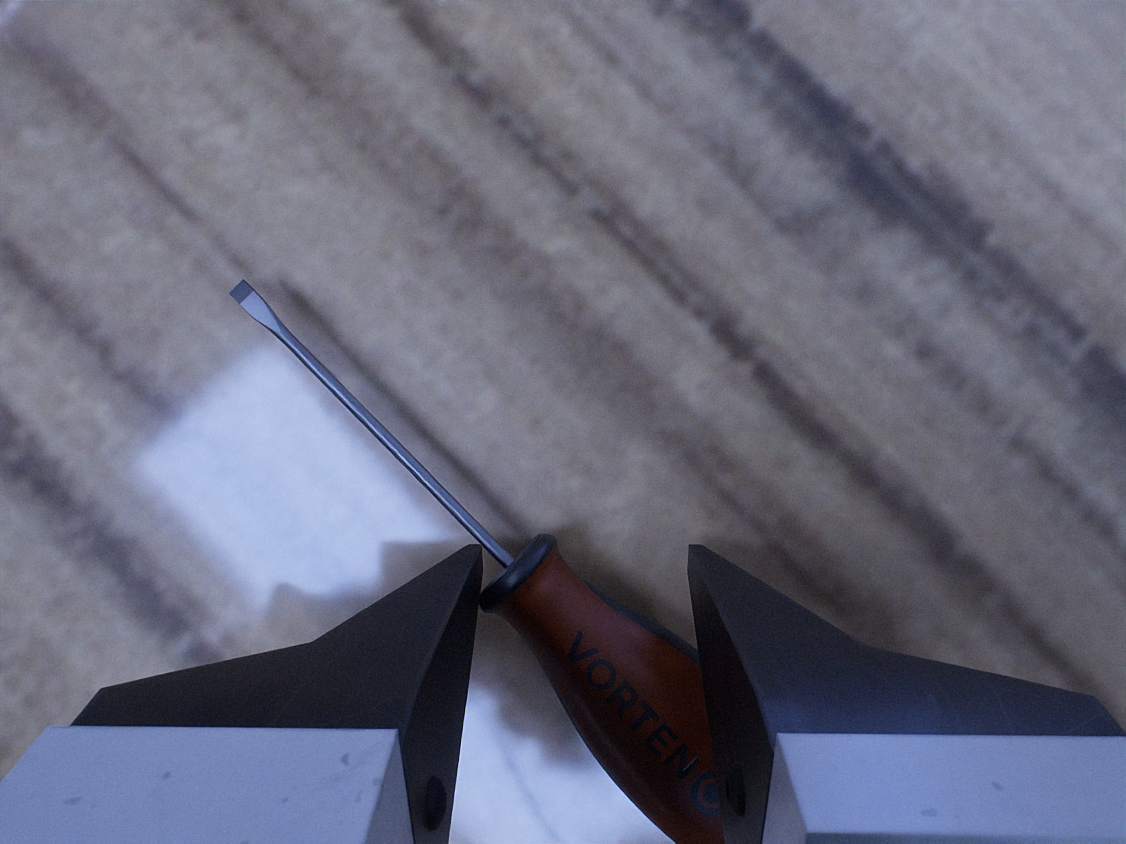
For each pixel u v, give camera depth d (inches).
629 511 5.77
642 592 5.75
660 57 5.86
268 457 5.85
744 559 5.74
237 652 5.82
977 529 5.70
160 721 3.20
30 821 2.66
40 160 5.96
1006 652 5.67
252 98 5.93
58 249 5.94
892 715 3.15
